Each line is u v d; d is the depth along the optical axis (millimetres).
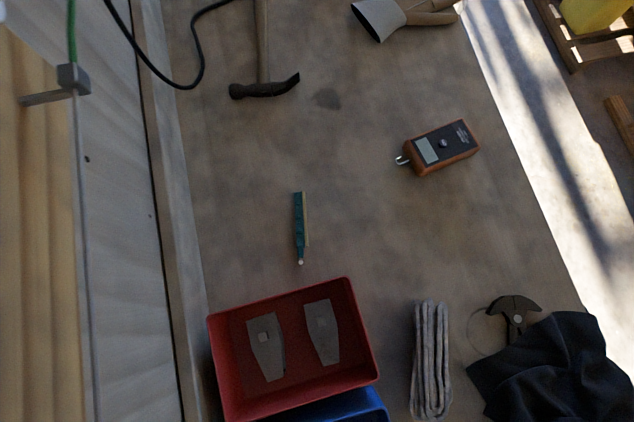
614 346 1331
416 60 603
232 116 569
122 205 358
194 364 390
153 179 444
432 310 447
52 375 197
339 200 533
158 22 582
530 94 1622
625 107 1565
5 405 165
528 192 541
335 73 593
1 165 197
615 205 1482
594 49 1571
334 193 536
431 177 545
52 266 217
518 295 486
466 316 490
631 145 1532
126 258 341
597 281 1395
